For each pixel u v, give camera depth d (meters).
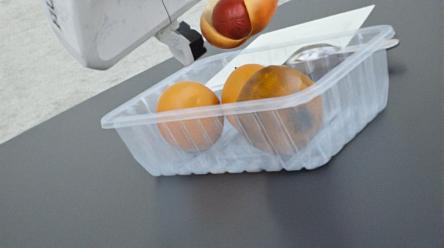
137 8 0.362
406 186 0.375
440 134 0.421
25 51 0.934
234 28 0.404
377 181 0.394
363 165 0.421
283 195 0.422
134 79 0.929
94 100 0.895
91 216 0.503
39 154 0.733
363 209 0.369
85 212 0.516
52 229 0.506
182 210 0.456
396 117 0.474
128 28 0.366
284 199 0.416
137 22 0.367
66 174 0.627
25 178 0.664
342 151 0.453
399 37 0.663
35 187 0.623
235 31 0.406
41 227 0.518
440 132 0.424
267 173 0.464
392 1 0.827
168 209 0.465
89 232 0.475
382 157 0.422
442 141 0.411
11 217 0.566
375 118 0.487
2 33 0.915
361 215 0.363
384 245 0.327
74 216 0.516
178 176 0.519
